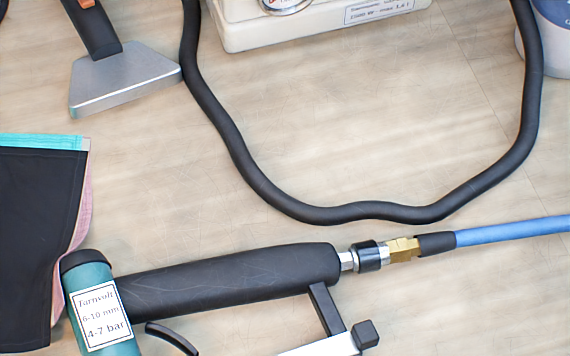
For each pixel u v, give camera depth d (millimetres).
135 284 935
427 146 1057
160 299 931
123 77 1060
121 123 1061
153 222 1007
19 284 967
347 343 926
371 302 972
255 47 1094
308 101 1080
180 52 1091
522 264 996
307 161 1045
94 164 1037
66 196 1013
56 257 972
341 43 1118
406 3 1110
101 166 1036
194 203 1018
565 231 1000
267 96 1082
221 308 965
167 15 1130
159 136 1055
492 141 1062
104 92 1048
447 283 984
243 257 955
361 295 975
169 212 1013
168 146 1049
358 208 1001
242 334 953
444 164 1047
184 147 1049
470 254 999
